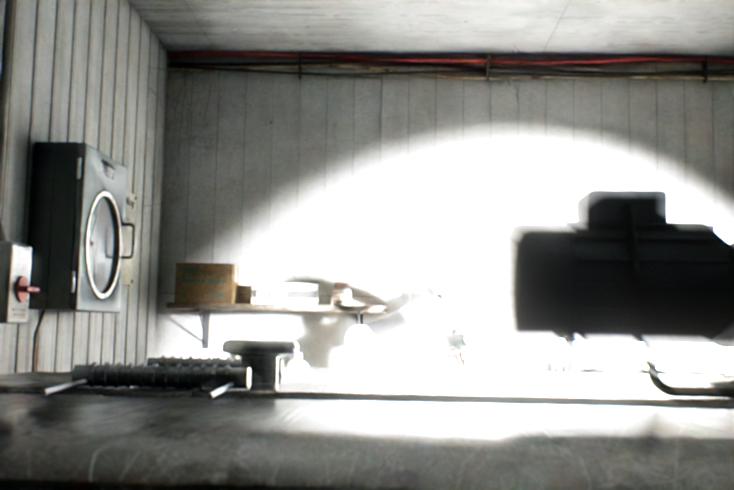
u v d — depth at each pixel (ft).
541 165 10.797
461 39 10.416
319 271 10.735
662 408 2.616
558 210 10.732
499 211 10.705
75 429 1.829
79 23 7.979
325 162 10.883
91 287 7.158
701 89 10.841
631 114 10.834
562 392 3.174
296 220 10.813
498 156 10.826
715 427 2.064
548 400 2.930
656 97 10.850
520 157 10.816
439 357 10.581
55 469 1.547
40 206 6.933
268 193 10.856
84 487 1.521
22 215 6.818
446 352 10.585
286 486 1.506
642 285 3.180
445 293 8.643
